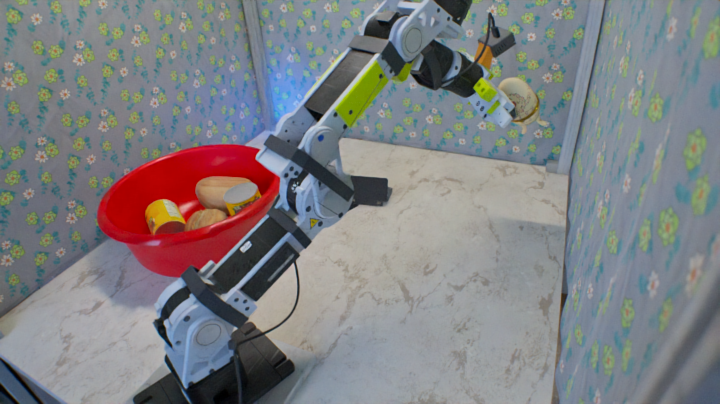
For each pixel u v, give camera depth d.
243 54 1.268
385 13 0.527
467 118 1.154
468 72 0.630
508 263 0.811
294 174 0.503
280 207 0.581
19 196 0.755
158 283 0.814
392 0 0.576
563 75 0.992
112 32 0.872
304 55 1.259
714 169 0.217
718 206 0.203
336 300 0.755
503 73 1.046
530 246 0.849
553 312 0.699
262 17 1.253
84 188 0.879
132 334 0.705
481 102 0.638
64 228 0.850
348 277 0.804
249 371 0.604
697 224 0.227
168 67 1.024
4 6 0.662
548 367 0.610
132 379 0.627
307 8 1.172
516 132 1.119
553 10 0.922
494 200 1.000
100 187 0.921
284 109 1.400
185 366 0.496
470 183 1.072
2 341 0.693
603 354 0.370
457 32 0.596
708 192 0.220
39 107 0.757
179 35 1.038
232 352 0.539
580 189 0.844
